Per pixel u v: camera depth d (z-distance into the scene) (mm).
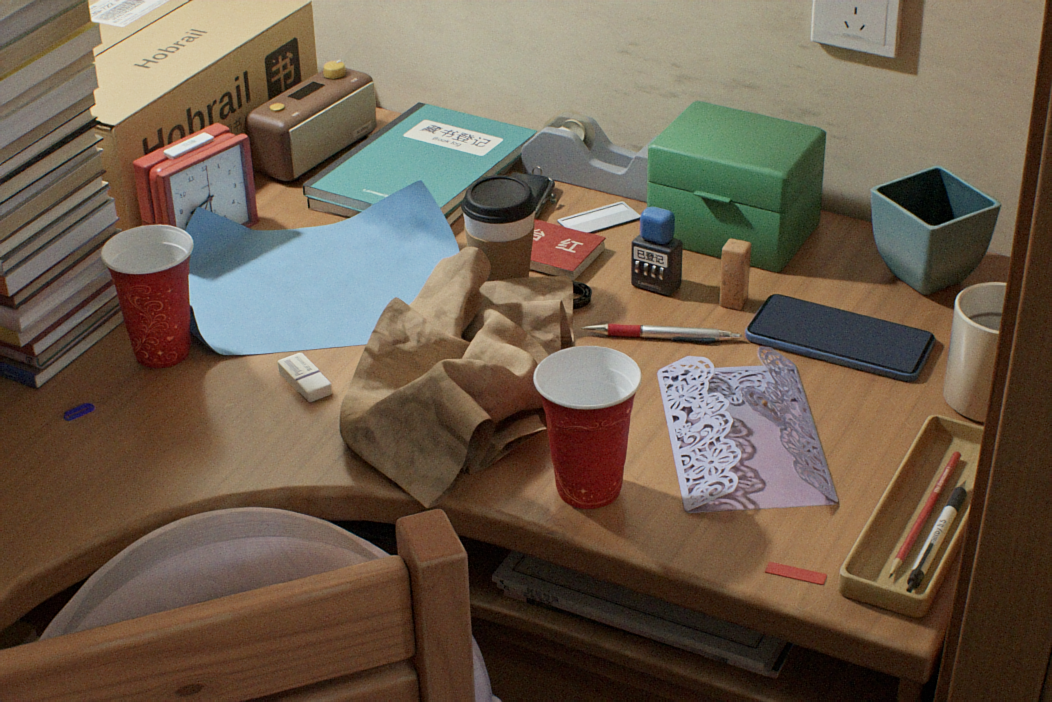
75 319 1492
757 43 1645
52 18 1367
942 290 1567
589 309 1555
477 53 1816
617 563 1281
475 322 1457
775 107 1672
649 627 1365
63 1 1379
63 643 1032
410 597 1098
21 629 1389
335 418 1428
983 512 1053
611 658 1387
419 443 1345
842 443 1381
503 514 1322
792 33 1620
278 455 1388
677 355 1491
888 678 1338
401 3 1830
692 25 1670
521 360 1389
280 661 1088
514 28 1776
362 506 1358
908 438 1384
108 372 1492
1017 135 1557
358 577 1079
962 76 1554
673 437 1390
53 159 1418
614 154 1748
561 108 1800
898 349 1473
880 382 1450
